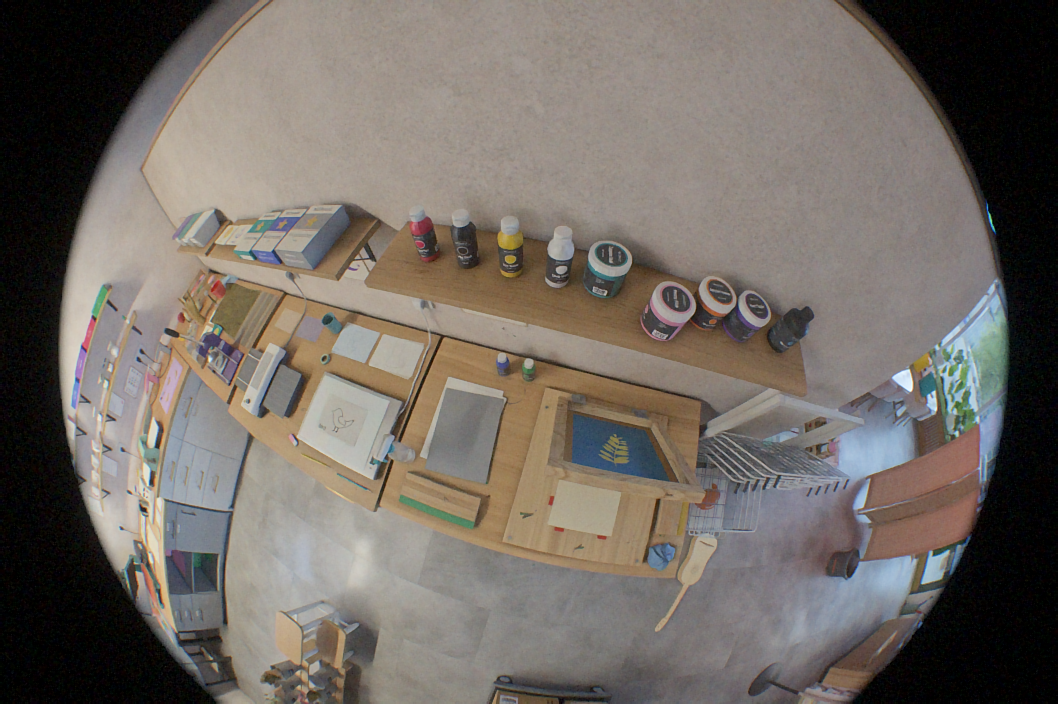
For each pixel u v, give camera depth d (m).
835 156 0.214
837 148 0.201
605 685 0.980
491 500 0.865
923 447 1.373
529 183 0.488
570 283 0.555
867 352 0.496
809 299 0.477
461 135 0.420
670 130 0.327
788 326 0.448
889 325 0.380
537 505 0.848
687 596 1.293
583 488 0.875
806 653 0.695
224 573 0.960
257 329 1.092
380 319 1.192
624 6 0.175
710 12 0.137
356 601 1.196
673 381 0.994
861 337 0.471
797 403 0.627
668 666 1.016
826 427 0.786
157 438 0.690
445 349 1.105
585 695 0.857
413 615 1.213
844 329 0.486
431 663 1.037
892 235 0.229
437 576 1.364
